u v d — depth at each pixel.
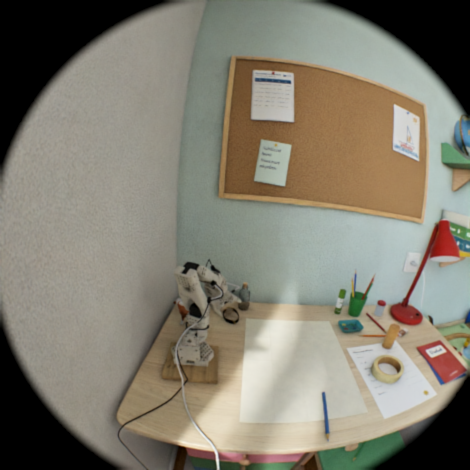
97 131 0.298
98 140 0.308
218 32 0.616
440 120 0.654
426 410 0.316
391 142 0.709
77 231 0.296
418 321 0.704
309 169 0.761
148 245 0.600
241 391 0.467
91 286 0.341
